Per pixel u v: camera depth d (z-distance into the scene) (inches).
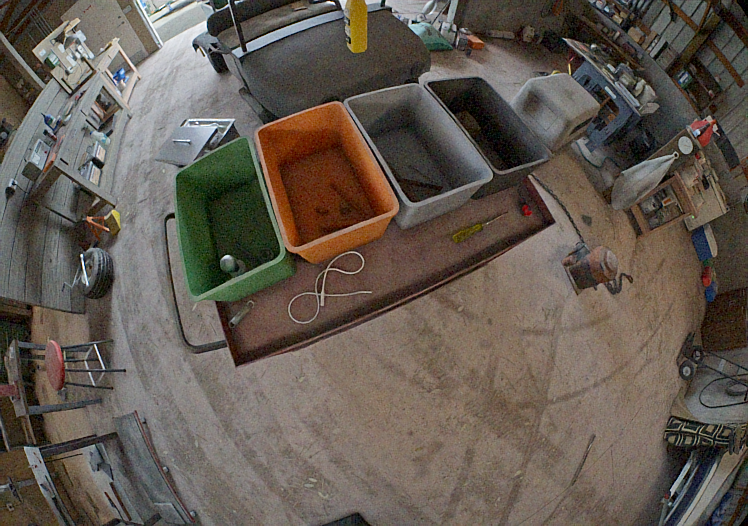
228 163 26.00
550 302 57.57
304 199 29.93
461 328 56.10
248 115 73.00
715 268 53.83
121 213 63.91
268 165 24.24
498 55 87.91
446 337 55.59
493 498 43.68
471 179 26.12
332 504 44.28
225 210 29.60
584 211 65.27
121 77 74.15
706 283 55.03
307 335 26.03
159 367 51.81
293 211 29.47
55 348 28.46
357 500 44.77
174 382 51.06
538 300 57.73
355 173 30.23
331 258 28.19
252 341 25.71
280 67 39.48
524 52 92.16
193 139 55.93
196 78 82.42
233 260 23.19
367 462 47.82
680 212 69.91
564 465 44.67
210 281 23.82
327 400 51.77
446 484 45.78
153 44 94.52
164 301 56.58
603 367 52.14
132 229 62.20
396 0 104.96
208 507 41.14
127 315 55.01
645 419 45.03
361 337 55.55
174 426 47.67
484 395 51.83
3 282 18.88
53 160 31.79
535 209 30.30
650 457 39.01
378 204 26.28
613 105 63.95
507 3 73.55
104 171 60.40
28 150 24.62
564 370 52.67
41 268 36.43
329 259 28.16
